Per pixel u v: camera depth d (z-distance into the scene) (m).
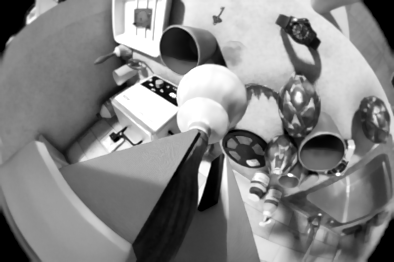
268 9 0.144
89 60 0.365
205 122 0.095
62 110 0.359
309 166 0.211
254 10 0.160
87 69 0.382
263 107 0.301
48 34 0.123
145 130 0.305
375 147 0.102
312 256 0.303
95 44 0.342
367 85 0.083
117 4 0.246
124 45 0.395
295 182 0.303
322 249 0.315
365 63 0.064
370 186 0.199
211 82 0.114
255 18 0.172
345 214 0.302
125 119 0.347
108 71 0.489
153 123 0.315
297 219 0.455
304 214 0.462
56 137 0.372
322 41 0.120
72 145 0.476
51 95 0.275
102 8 0.244
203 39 0.203
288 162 0.237
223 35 0.235
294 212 0.477
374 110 0.066
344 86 0.134
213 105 0.095
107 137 0.548
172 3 0.222
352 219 0.226
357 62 0.082
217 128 0.101
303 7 0.098
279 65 0.212
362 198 0.228
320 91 0.183
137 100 0.350
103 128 0.569
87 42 0.303
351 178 0.369
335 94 0.160
